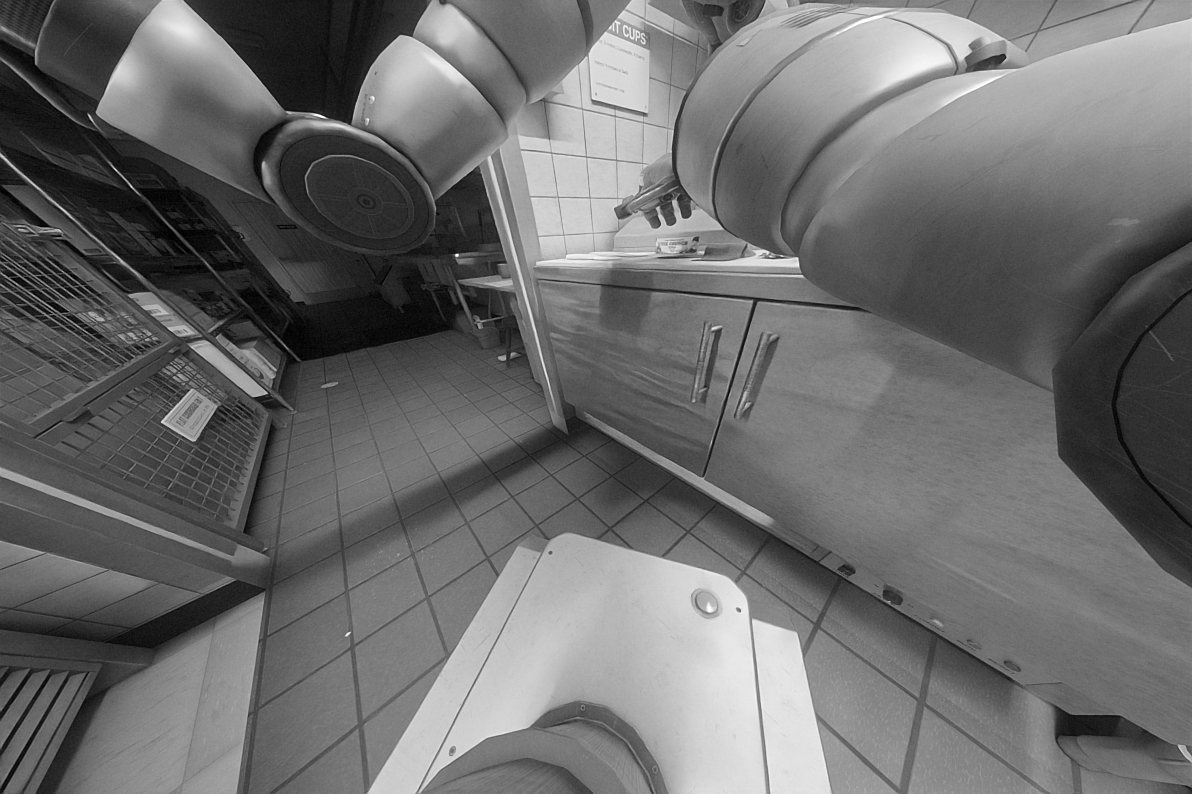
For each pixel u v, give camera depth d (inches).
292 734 20.56
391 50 8.45
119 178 62.03
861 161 4.26
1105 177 2.17
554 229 30.62
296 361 96.02
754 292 15.46
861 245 4.01
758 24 7.50
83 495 21.12
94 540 20.52
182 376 52.11
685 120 8.78
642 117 30.73
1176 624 10.80
